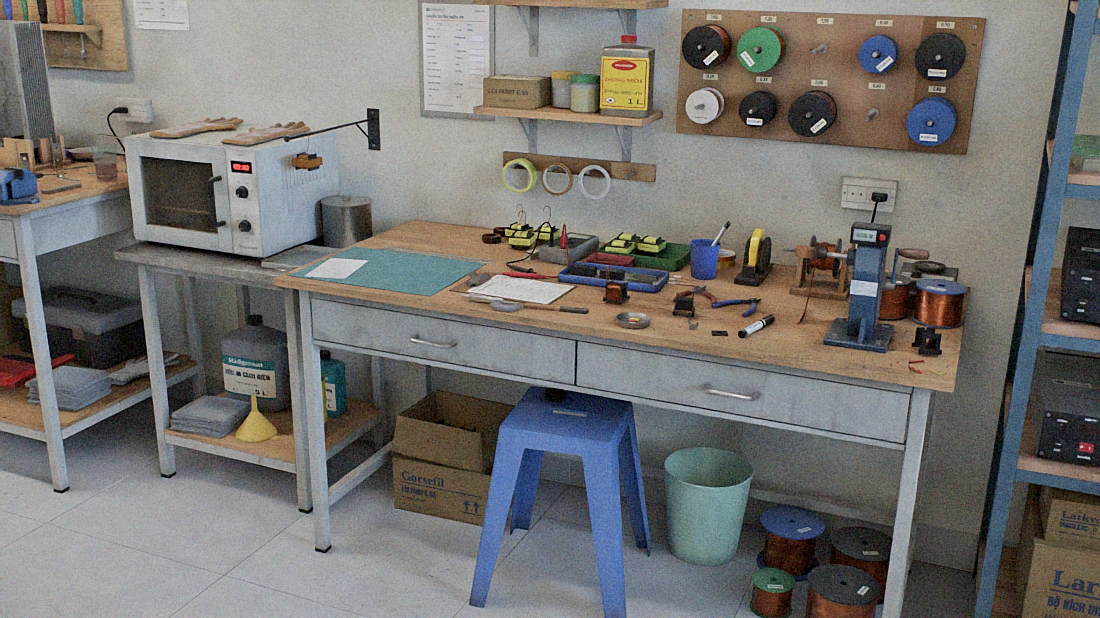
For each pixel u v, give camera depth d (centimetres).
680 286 242.7
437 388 316.5
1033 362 201.4
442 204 297.2
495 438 279.8
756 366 207.4
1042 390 214.9
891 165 245.0
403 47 287.7
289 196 279.6
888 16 234.3
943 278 229.4
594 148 273.7
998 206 238.2
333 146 294.9
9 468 312.7
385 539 277.2
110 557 267.3
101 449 325.4
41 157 314.8
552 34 269.3
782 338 210.0
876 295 203.2
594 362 222.1
